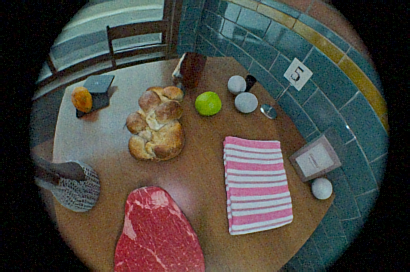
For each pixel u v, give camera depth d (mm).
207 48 824
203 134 350
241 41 557
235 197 261
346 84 249
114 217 200
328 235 355
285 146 393
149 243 182
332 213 350
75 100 249
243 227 229
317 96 352
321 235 392
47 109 598
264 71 517
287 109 480
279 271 378
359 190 249
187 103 395
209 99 333
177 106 298
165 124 285
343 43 205
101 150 263
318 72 319
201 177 290
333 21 196
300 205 295
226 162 306
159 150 249
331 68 275
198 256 188
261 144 348
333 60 258
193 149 322
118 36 539
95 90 323
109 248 161
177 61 511
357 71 202
